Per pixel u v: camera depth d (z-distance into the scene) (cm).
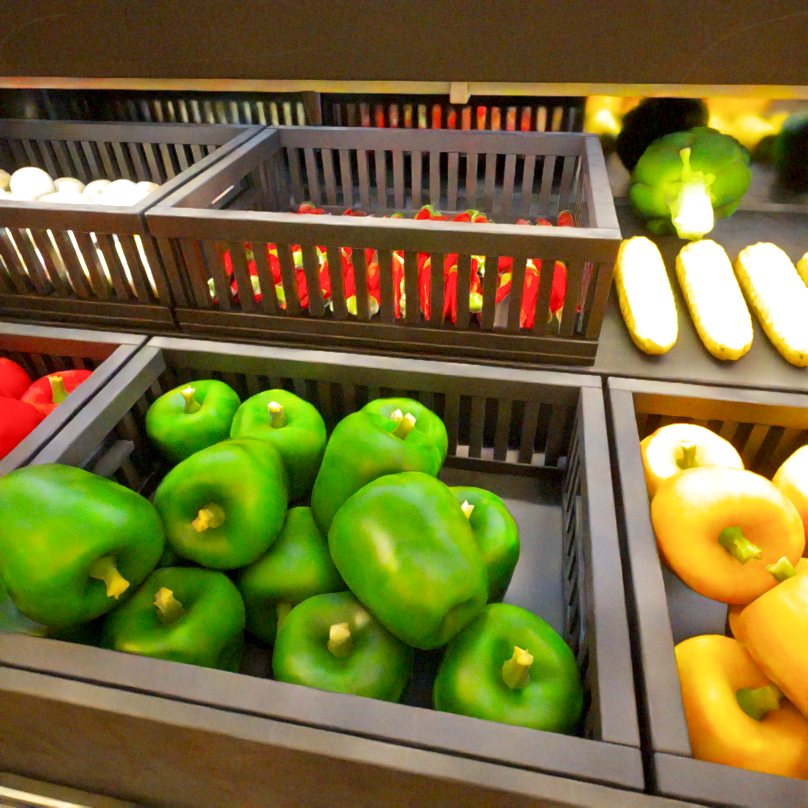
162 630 33.4
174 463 50.5
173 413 49.4
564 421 48.9
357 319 53.9
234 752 25.9
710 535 33.5
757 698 29.2
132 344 52.7
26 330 55.0
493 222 71.2
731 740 27.7
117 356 51.1
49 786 35.8
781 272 55.1
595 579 32.5
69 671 29.1
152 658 29.5
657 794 24.7
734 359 50.2
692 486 33.9
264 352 51.1
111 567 32.1
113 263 55.2
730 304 51.7
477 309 53.6
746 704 29.8
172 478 35.6
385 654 31.9
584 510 37.9
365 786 25.4
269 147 69.7
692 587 34.4
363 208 76.1
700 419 46.3
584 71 30.1
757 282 56.0
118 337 53.6
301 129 71.3
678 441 44.1
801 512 41.3
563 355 51.5
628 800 22.5
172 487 35.2
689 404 45.5
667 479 38.2
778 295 53.0
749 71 28.8
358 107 80.4
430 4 29.2
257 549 36.3
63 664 29.4
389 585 29.5
